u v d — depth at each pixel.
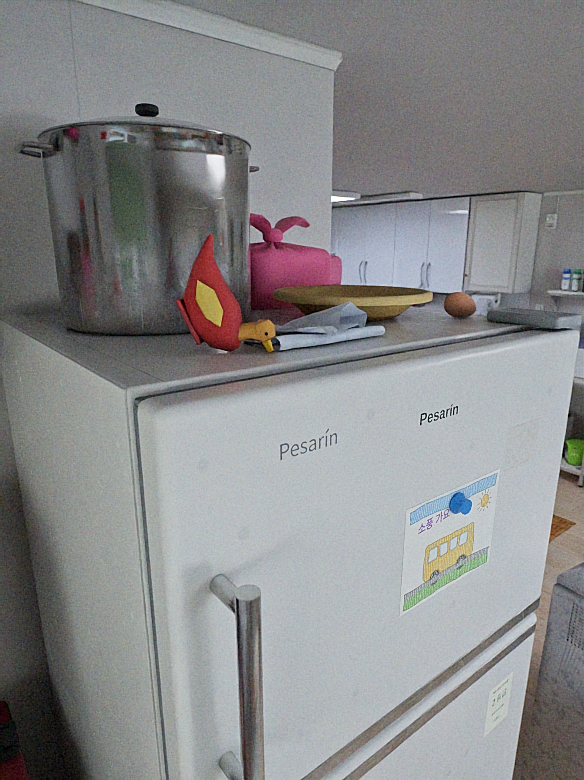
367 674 0.646
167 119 0.675
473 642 0.807
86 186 0.660
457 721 0.834
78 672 0.844
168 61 1.062
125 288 0.688
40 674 1.177
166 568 0.439
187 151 0.663
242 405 0.443
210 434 0.428
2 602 1.091
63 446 0.656
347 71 1.420
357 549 0.580
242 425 0.446
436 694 0.779
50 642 1.038
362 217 5.716
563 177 3.517
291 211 1.324
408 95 1.642
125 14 0.993
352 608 0.598
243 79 1.169
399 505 0.611
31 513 0.953
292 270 1.034
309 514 0.521
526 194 4.306
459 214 4.775
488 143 2.389
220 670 0.492
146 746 0.581
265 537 0.491
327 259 1.094
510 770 1.033
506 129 2.106
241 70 1.162
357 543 0.578
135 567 0.500
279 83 1.226
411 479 0.614
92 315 0.710
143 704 0.561
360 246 5.811
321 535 0.538
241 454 0.452
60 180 0.678
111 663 0.647
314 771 0.619
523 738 2.025
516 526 0.812
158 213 0.667
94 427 0.531
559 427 0.831
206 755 0.505
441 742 0.815
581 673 1.502
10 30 0.891
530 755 1.702
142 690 0.554
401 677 0.698
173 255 0.687
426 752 0.791
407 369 0.568
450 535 0.695
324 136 1.337
